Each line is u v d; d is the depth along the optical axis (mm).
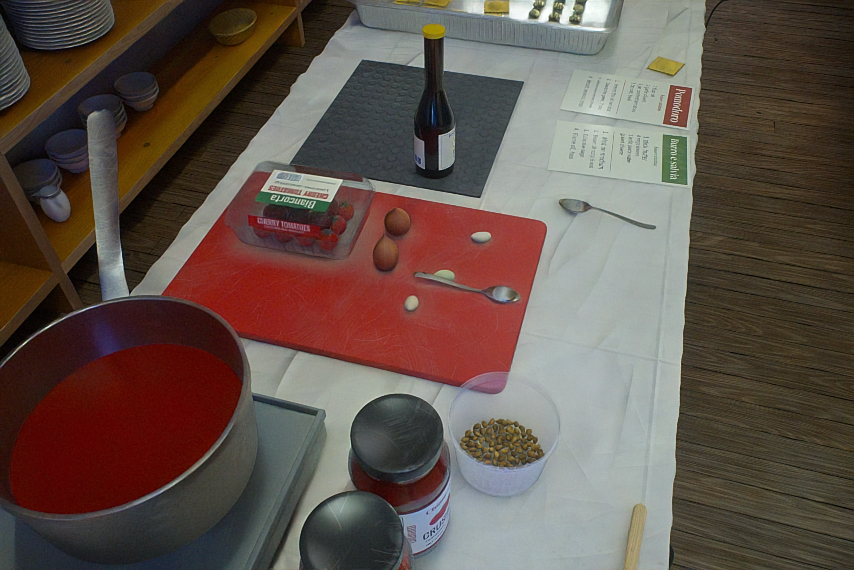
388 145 1176
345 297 929
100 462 616
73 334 663
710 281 2231
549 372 859
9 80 1806
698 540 1661
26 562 656
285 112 1251
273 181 988
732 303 2166
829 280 2227
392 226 983
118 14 2218
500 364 851
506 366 848
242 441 603
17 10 1972
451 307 914
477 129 1204
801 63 3125
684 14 1483
